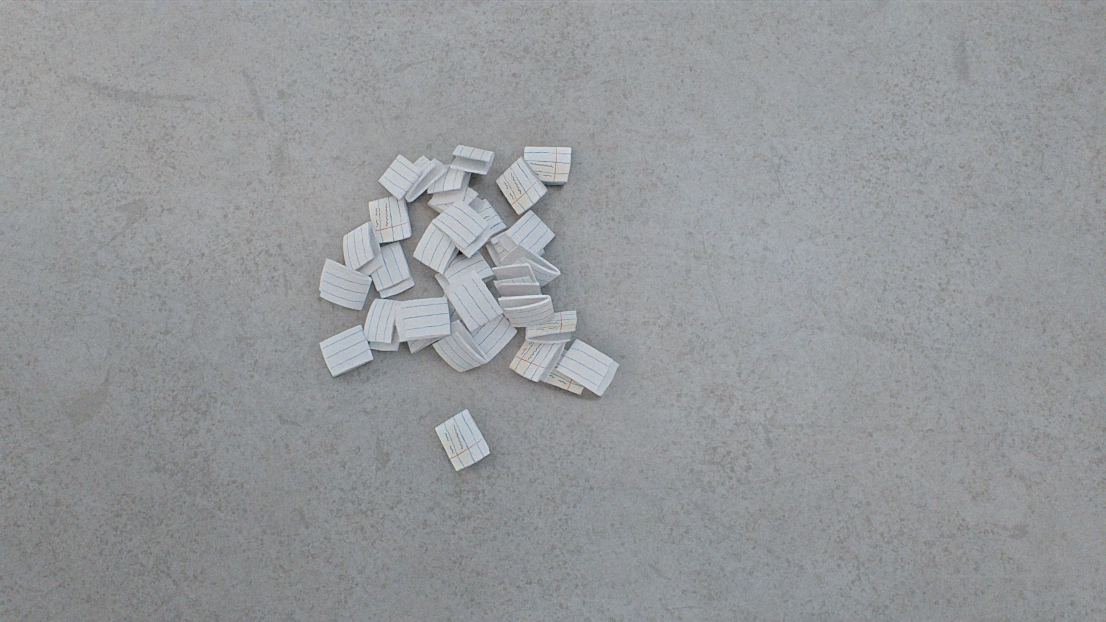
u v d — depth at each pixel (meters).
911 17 0.856
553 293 0.810
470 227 0.773
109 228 0.819
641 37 0.852
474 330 0.768
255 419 0.790
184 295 0.808
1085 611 0.764
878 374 0.798
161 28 0.852
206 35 0.851
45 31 0.851
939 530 0.775
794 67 0.847
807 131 0.836
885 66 0.848
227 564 0.769
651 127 0.836
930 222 0.822
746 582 0.768
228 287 0.810
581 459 0.785
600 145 0.833
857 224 0.821
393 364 0.799
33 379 0.795
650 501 0.779
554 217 0.822
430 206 0.817
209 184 0.826
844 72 0.846
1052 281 0.813
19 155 0.830
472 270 0.770
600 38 0.851
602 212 0.822
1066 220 0.823
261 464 0.783
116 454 0.784
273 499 0.778
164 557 0.770
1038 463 0.785
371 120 0.837
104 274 0.812
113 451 0.785
